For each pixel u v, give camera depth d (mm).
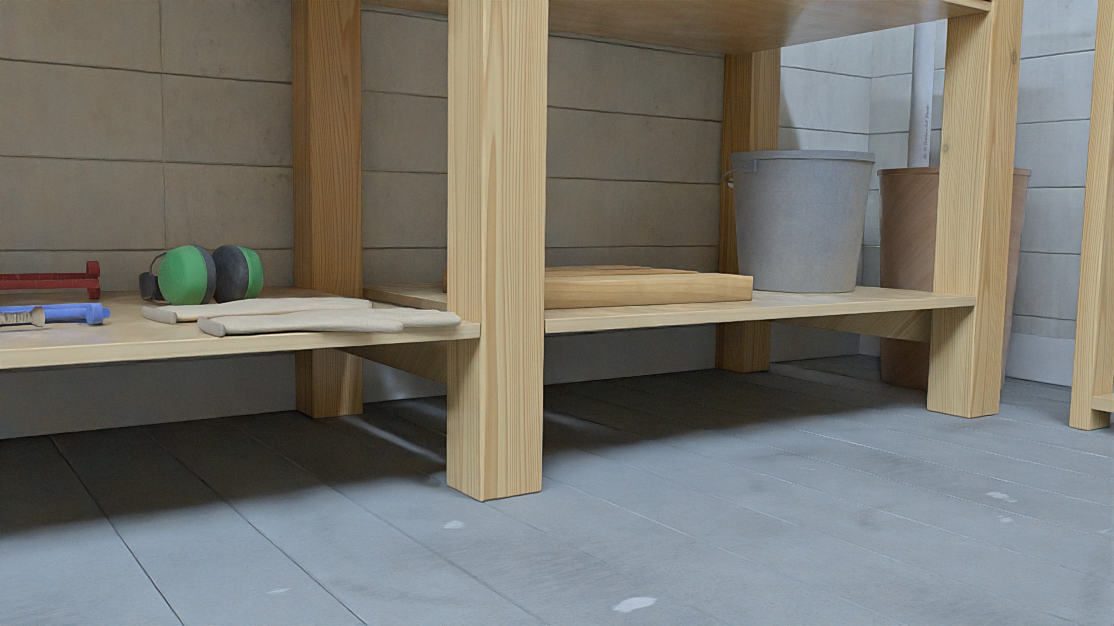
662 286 1450
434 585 932
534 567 983
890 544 1069
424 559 1001
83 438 1501
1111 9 1603
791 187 1689
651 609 883
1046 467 1414
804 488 1285
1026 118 2172
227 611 864
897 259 2044
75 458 1381
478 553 1021
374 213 1793
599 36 1979
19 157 1472
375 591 915
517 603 893
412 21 1800
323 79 1619
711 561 1008
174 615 853
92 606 870
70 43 1495
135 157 1560
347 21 1632
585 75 2022
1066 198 2107
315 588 920
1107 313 1663
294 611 867
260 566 975
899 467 1402
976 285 1727
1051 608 899
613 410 1777
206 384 1643
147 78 1560
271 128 1675
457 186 1210
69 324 1097
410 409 1759
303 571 963
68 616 848
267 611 866
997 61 1698
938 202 1782
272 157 1681
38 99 1478
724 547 1051
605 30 1913
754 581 954
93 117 1522
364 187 1778
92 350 940
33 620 839
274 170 1685
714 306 1439
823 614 878
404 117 1809
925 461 1443
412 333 1126
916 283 2011
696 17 1774
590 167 2050
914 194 1994
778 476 1342
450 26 1207
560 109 1996
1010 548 1062
